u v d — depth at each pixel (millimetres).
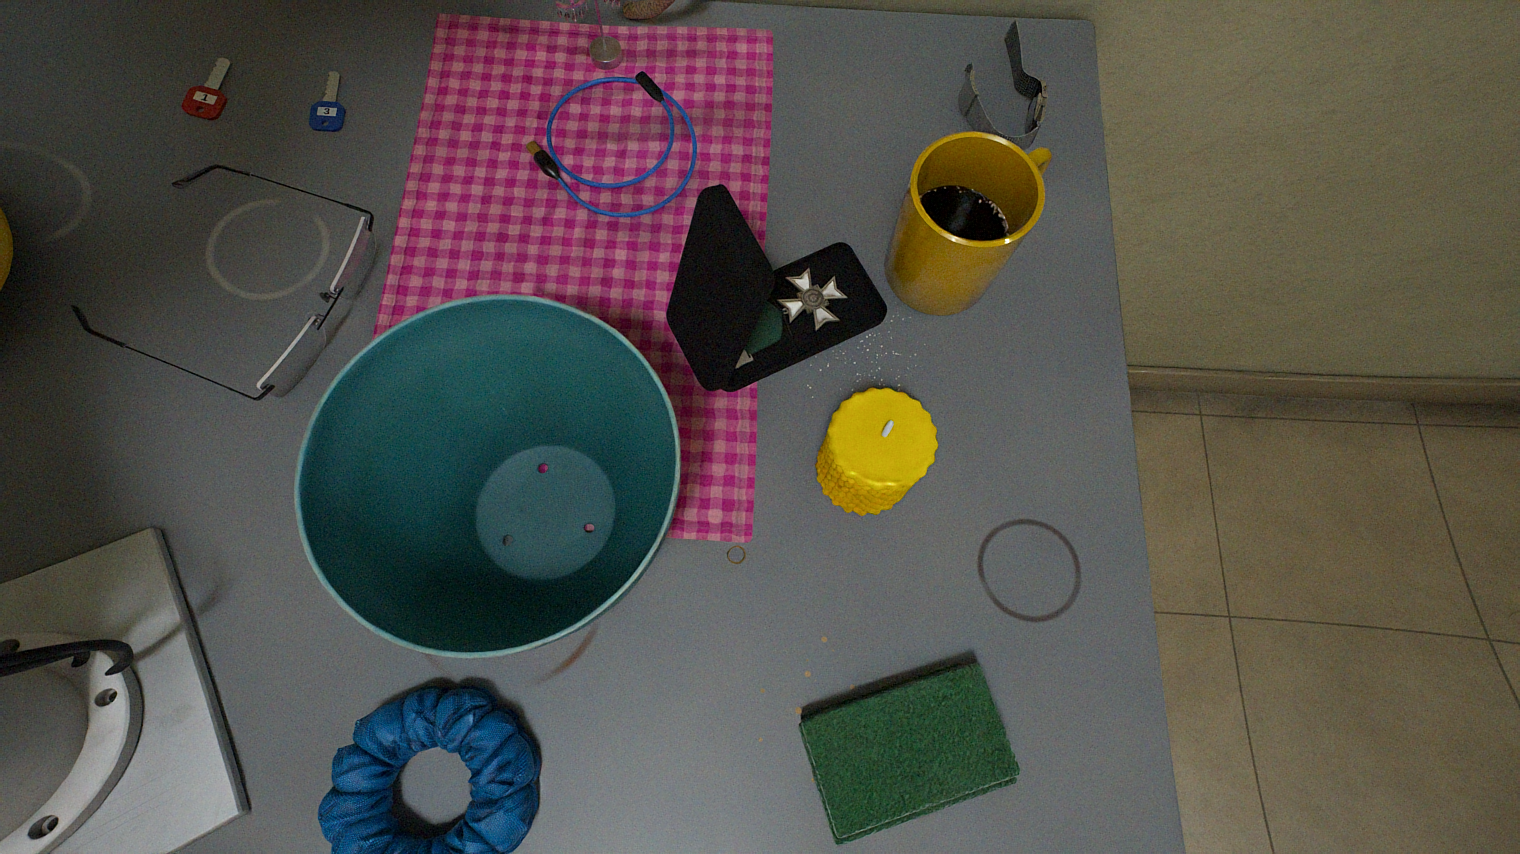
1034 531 506
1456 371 1250
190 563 484
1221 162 795
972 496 512
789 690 472
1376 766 1170
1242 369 1263
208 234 550
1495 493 1296
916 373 536
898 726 447
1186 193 842
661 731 463
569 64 602
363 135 579
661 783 455
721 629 481
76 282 536
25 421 508
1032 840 453
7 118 568
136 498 495
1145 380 1290
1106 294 559
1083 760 466
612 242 558
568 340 438
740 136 587
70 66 583
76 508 493
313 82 590
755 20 621
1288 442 1312
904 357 540
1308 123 745
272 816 445
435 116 584
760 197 573
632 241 559
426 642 373
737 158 582
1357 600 1239
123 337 526
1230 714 1182
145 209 554
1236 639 1214
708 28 616
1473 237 922
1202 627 1218
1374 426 1325
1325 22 647
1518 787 1174
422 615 409
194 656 461
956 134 479
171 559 485
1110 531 508
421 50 602
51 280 536
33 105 572
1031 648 484
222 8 605
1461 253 950
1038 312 553
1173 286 1026
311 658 470
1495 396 1309
